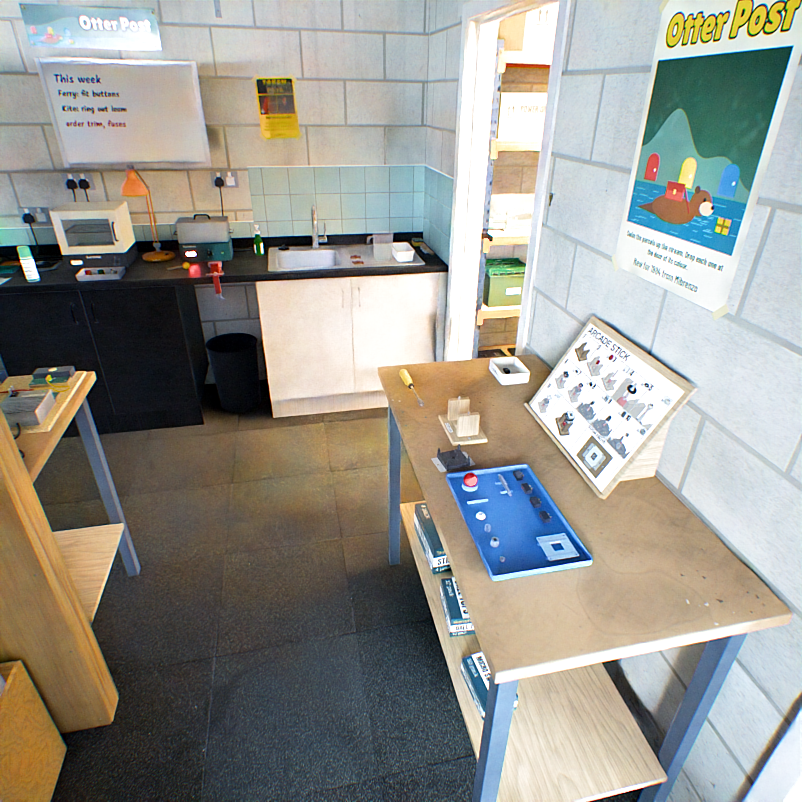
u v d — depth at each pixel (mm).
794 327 974
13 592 1385
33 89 2730
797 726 1029
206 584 2197
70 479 2774
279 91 2957
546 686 1534
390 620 2059
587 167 1579
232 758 1626
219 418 3309
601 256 1553
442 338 3250
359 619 2061
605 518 1244
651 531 1209
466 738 1686
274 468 2879
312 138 3103
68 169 2925
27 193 2939
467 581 1078
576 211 1661
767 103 983
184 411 3177
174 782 1568
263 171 3125
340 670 1878
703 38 1113
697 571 1109
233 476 2815
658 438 1321
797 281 960
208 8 2723
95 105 2805
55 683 1569
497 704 1028
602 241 1540
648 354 1387
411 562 2315
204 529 2472
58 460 2914
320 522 2523
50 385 1729
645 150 1320
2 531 1294
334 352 3144
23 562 1348
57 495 2664
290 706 1766
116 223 2760
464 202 2755
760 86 994
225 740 1671
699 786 1346
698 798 1357
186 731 1693
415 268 2983
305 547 2383
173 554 2336
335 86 3003
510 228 3266
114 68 2749
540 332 1981
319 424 3265
